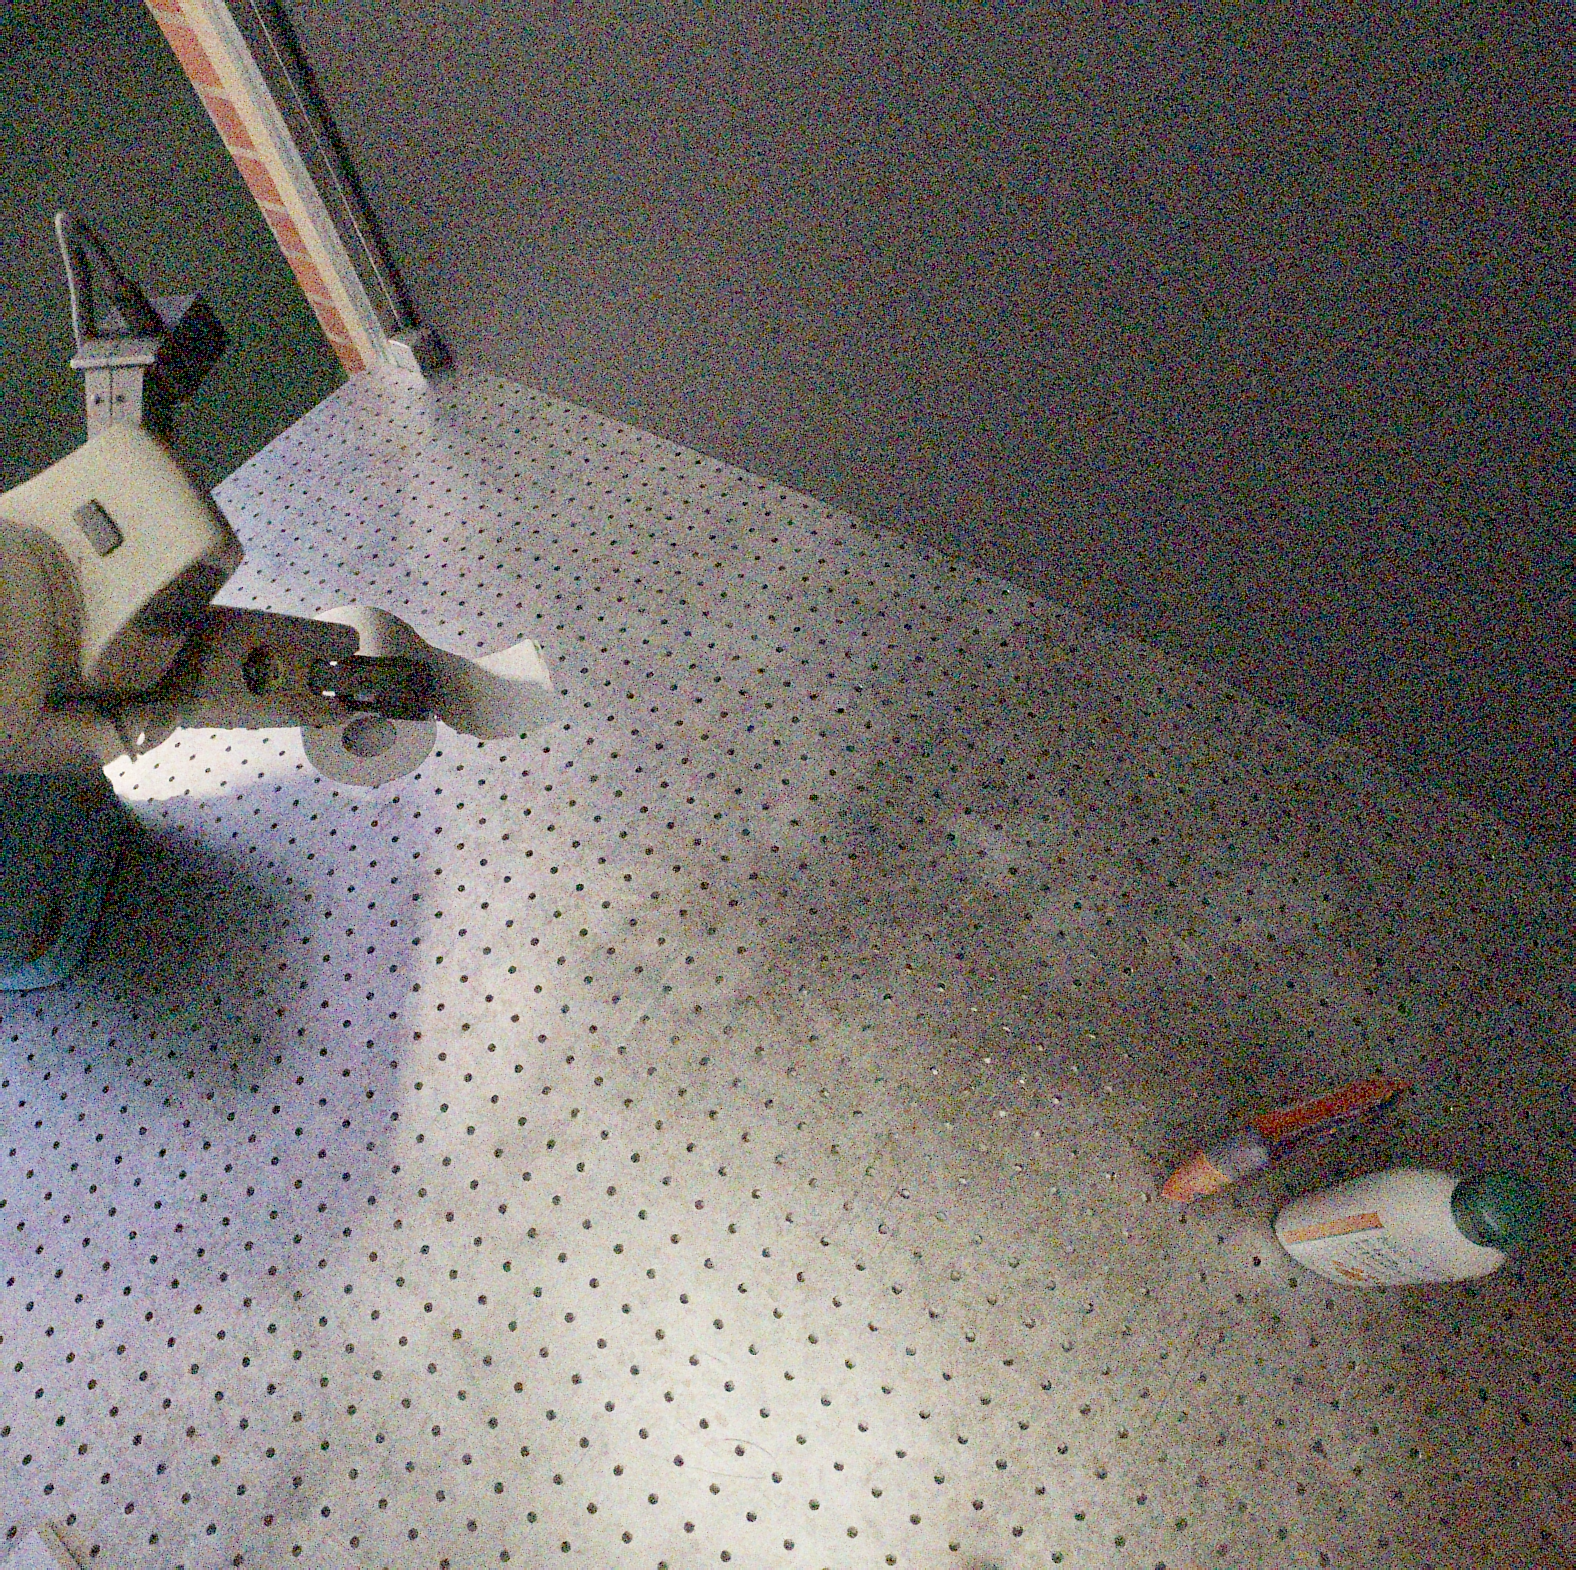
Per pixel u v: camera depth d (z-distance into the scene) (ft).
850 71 1.622
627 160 2.087
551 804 2.279
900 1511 1.524
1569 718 1.793
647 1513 1.539
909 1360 1.650
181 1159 1.886
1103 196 1.559
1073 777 2.236
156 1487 1.575
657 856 2.194
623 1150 1.869
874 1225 1.775
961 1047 1.938
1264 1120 1.301
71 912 2.067
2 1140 1.918
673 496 2.785
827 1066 1.934
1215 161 1.402
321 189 2.663
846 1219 1.783
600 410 2.996
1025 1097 1.879
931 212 1.781
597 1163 1.858
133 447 0.918
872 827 2.208
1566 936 1.960
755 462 2.766
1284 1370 1.591
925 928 2.071
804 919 2.097
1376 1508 1.468
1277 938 2.009
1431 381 1.471
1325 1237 1.493
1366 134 1.249
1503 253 1.261
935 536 2.574
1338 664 2.080
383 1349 1.690
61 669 0.867
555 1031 1.999
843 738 2.324
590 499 2.804
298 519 2.869
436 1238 1.794
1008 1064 1.915
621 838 2.222
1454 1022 1.886
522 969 2.073
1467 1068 1.836
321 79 2.417
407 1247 1.786
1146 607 2.317
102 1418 1.635
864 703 2.372
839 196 1.866
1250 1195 1.752
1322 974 1.961
